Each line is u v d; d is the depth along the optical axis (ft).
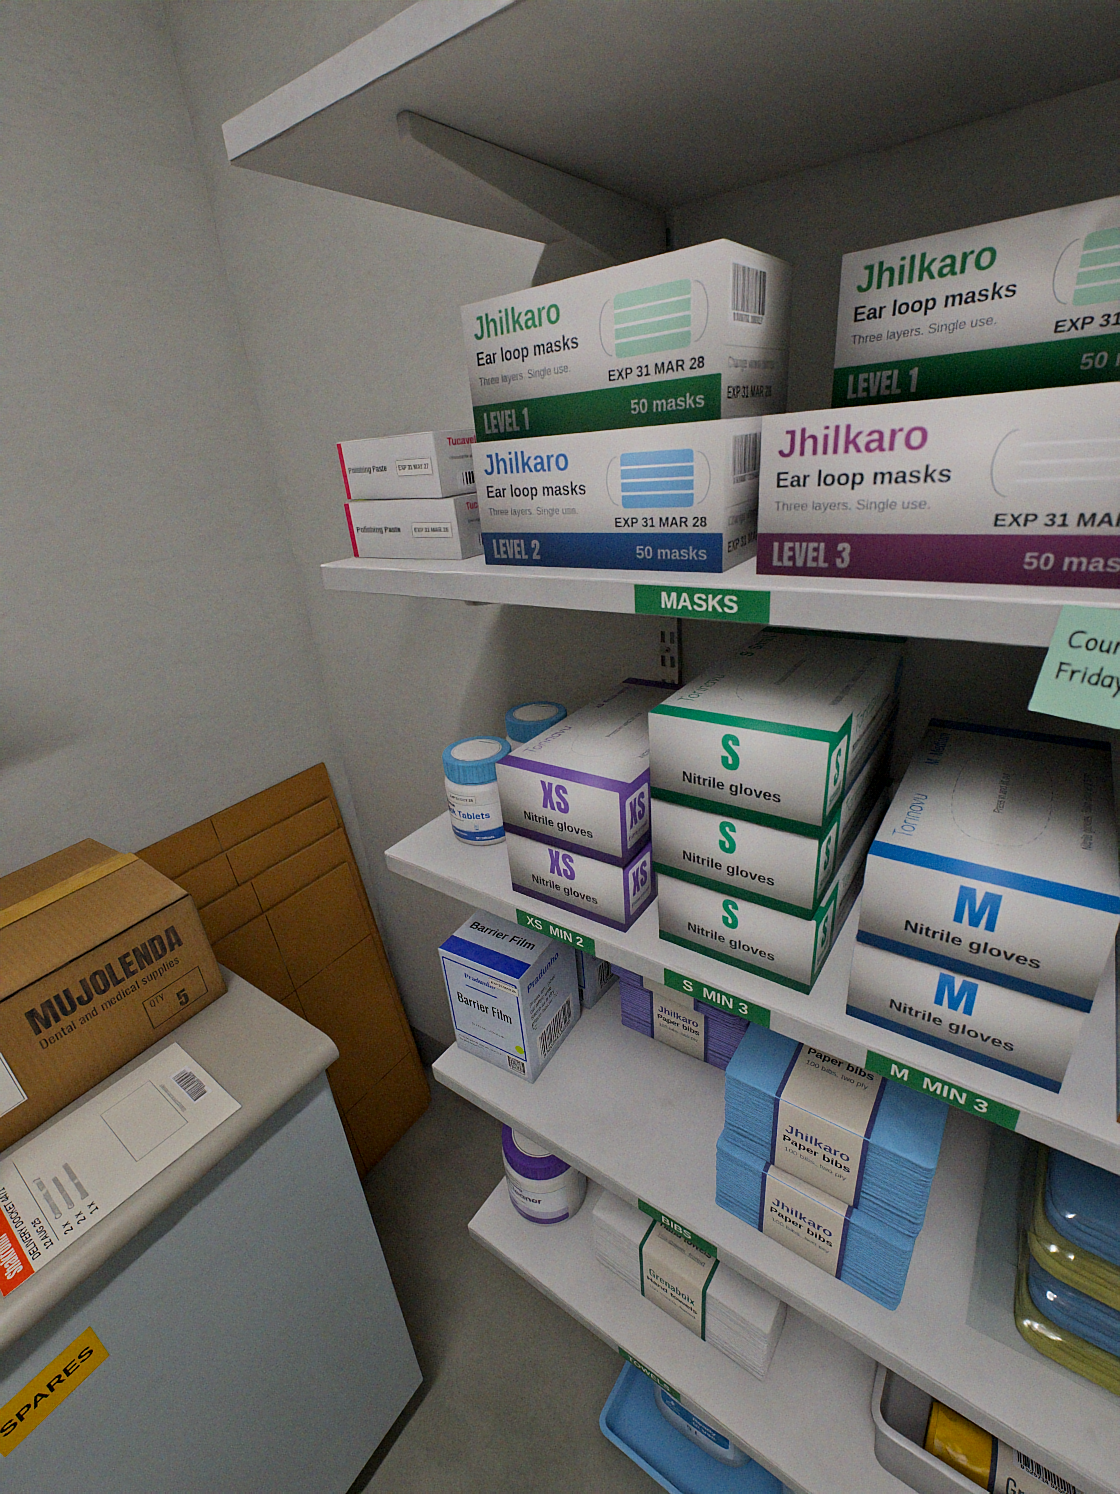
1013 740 1.758
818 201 2.012
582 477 1.456
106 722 3.497
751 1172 2.047
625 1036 2.854
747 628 2.653
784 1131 1.925
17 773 3.225
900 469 1.113
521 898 2.060
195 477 3.631
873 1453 2.429
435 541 1.826
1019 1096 1.343
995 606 1.026
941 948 1.356
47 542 3.156
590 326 1.353
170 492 3.544
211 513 3.732
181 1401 2.342
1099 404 0.944
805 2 1.160
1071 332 1.215
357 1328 3.044
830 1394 2.584
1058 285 1.202
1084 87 1.595
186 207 3.366
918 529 1.131
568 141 1.622
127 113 3.106
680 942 1.806
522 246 2.588
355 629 4.106
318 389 3.509
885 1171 1.774
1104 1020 1.486
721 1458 3.461
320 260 3.178
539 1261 3.088
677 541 1.388
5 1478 1.905
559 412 1.466
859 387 1.433
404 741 4.255
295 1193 2.594
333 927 4.670
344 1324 2.967
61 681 3.302
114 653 3.469
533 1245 3.151
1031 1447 1.654
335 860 4.676
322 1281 2.804
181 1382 2.328
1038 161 1.722
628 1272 2.938
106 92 3.030
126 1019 2.476
